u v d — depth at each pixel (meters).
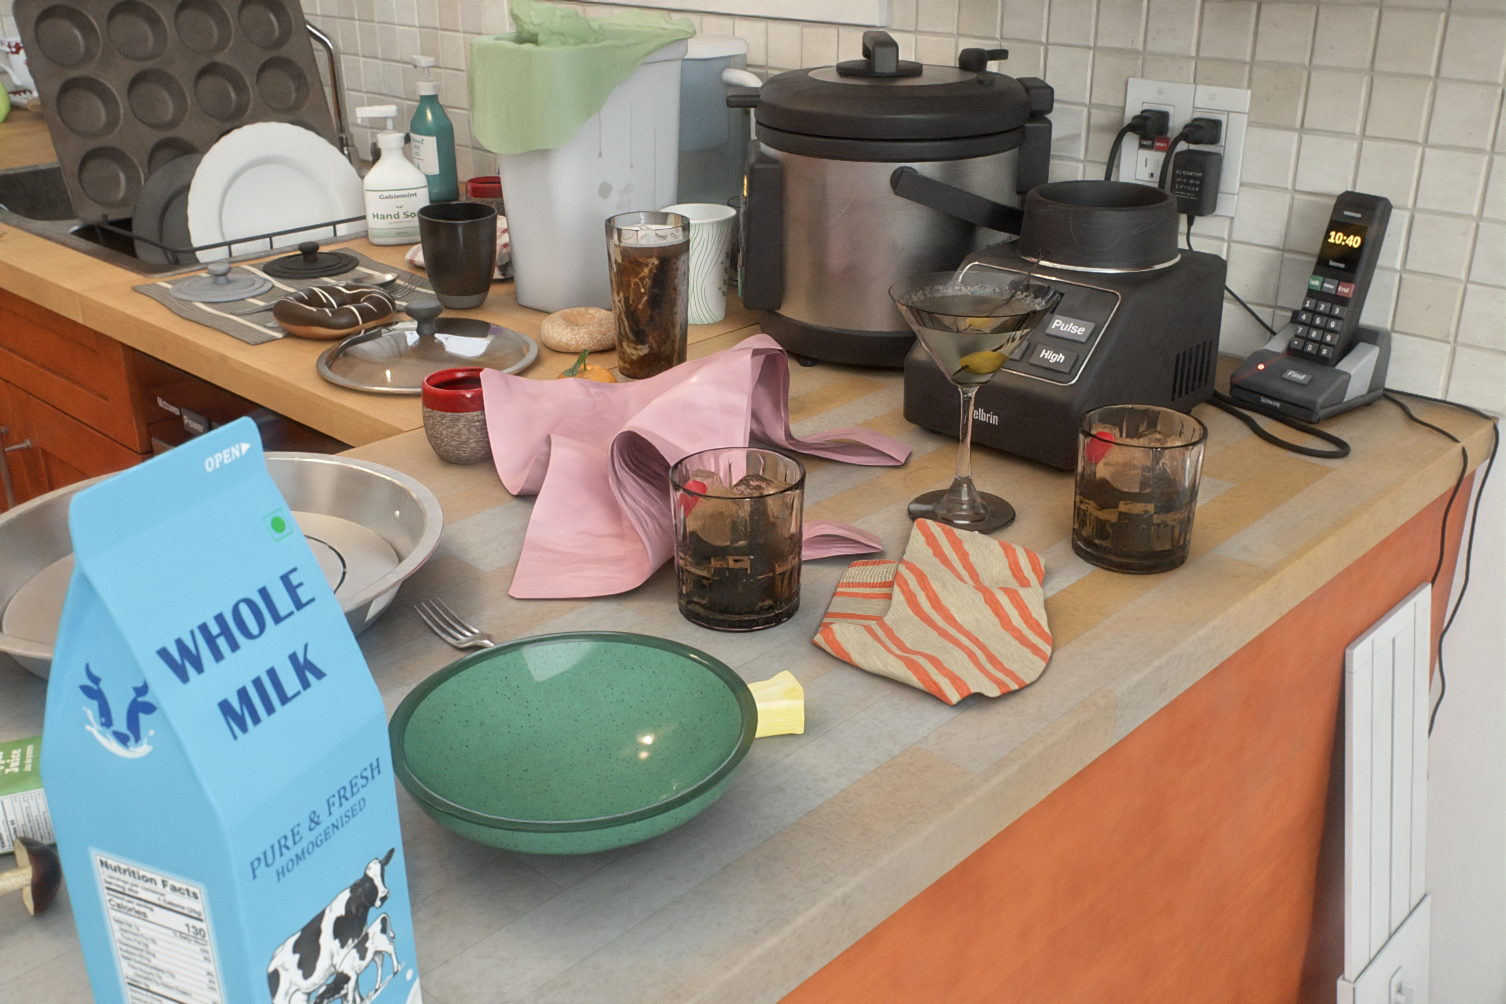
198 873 0.467
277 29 2.057
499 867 0.690
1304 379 1.229
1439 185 1.217
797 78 1.338
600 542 1.009
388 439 1.204
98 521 0.436
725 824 0.721
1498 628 1.300
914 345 1.190
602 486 1.033
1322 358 1.251
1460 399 1.256
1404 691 1.228
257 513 0.490
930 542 0.994
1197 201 1.333
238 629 0.471
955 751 0.779
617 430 1.188
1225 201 1.345
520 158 1.474
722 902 0.667
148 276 1.679
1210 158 1.316
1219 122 1.319
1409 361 1.277
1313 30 1.253
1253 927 1.167
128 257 1.755
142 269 1.696
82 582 0.440
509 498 1.092
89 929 0.505
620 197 1.505
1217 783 1.019
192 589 0.461
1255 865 1.128
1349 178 1.266
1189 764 0.970
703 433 1.060
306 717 0.487
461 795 0.706
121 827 0.474
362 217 1.902
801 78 1.335
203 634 0.460
